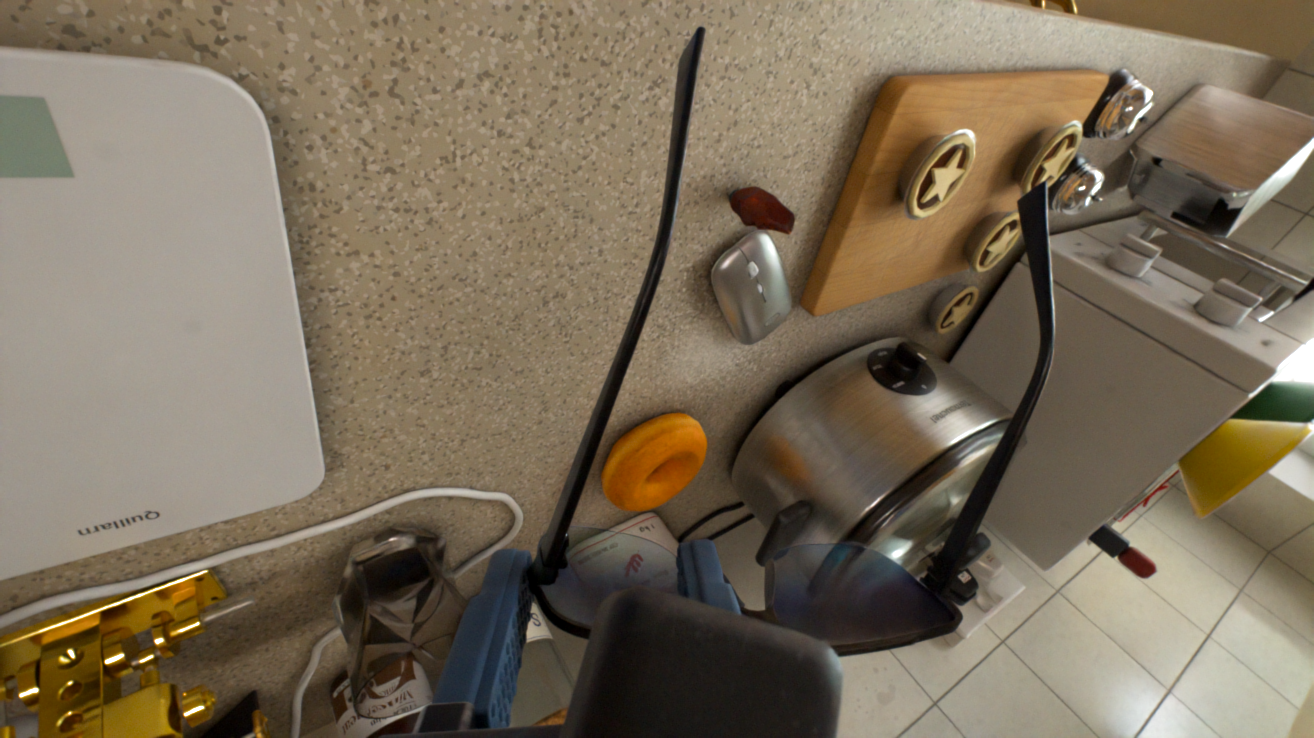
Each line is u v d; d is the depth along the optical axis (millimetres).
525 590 161
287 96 219
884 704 653
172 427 257
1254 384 556
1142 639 790
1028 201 194
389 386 330
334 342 294
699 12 289
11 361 210
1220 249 652
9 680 290
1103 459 673
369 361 312
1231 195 641
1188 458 685
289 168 235
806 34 333
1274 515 959
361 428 338
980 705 674
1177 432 611
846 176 436
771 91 345
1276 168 621
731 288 417
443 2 227
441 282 306
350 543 394
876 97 399
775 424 568
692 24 291
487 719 118
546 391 405
